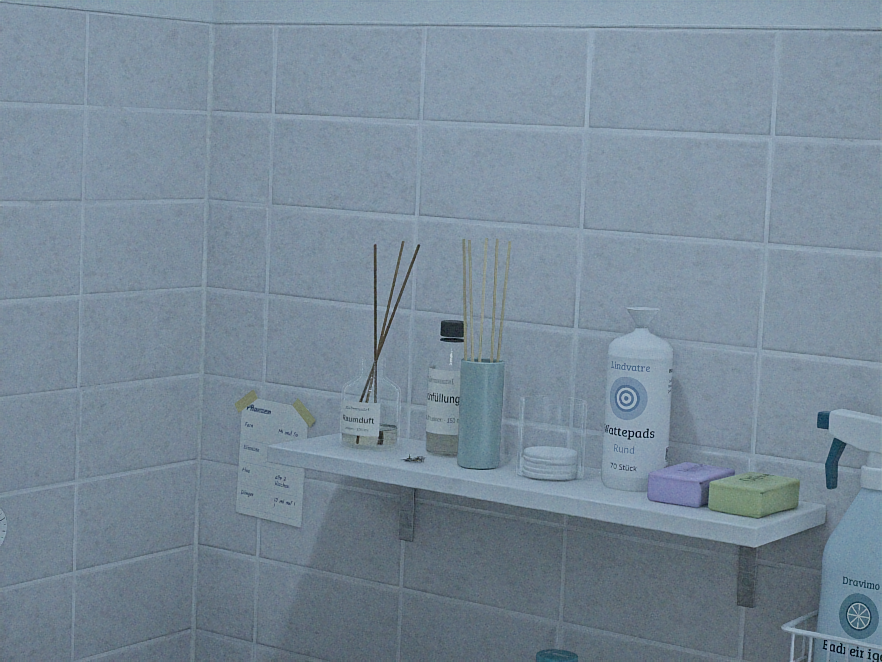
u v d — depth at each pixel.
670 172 1.883
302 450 1.978
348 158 2.105
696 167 1.867
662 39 1.879
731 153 1.845
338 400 2.134
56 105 2.022
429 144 2.043
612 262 1.926
